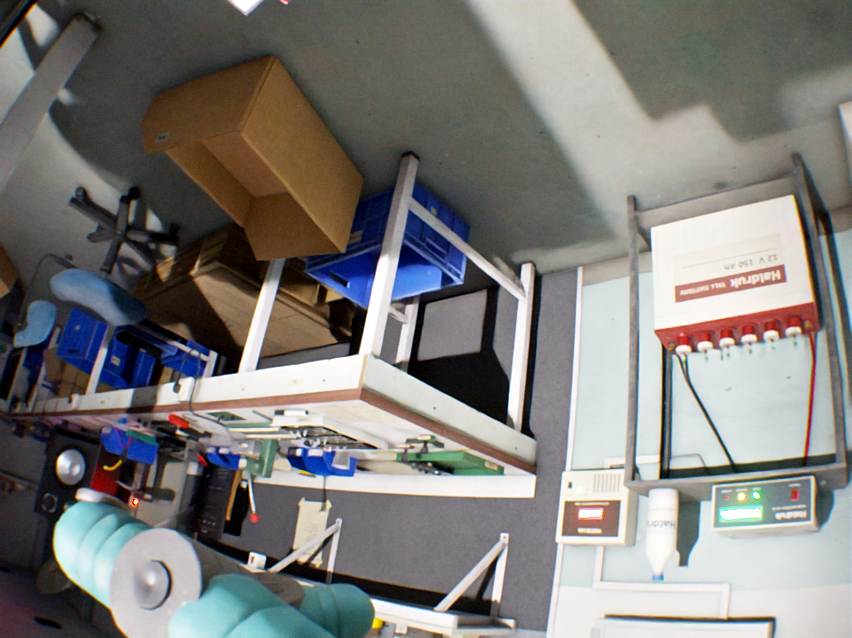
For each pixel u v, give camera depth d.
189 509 3.230
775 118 1.432
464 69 1.518
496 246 2.304
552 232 2.156
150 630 0.061
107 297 2.154
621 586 1.664
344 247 1.896
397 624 1.778
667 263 1.786
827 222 1.714
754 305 1.537
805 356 1.609
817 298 1.652
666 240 1.825
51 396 5.457
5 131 1.216
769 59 1.260
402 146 1.850
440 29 1.404
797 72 1.267
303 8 1.385
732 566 1.483
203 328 3.034
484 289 2.629
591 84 1.488
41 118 1.304
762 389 1.665
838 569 1.266
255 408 1.766
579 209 2.003
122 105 1.791
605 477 1.781
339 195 1.872
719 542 1.545
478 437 1.850
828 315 1.295
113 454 3.261
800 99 1.343
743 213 1.674
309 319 2.683
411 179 1.838
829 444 1.447
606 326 2.151
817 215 1.750
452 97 1.622
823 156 1.506
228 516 2.759
